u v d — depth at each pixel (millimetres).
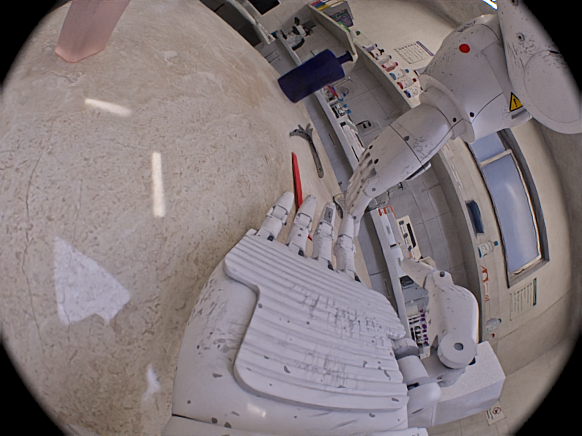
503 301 668
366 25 1269
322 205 375
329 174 569
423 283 86
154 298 73
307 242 251
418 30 983
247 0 1071
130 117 85
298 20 1177
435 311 56
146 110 98
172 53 132
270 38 1375
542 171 493
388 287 637
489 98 70
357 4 1291
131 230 74
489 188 813
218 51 229
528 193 640
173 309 79
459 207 820
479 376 164
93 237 55
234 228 145
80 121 52
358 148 983
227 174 160
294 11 1427
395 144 135
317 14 1328
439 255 1021
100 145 65
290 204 148
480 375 164
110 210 66
